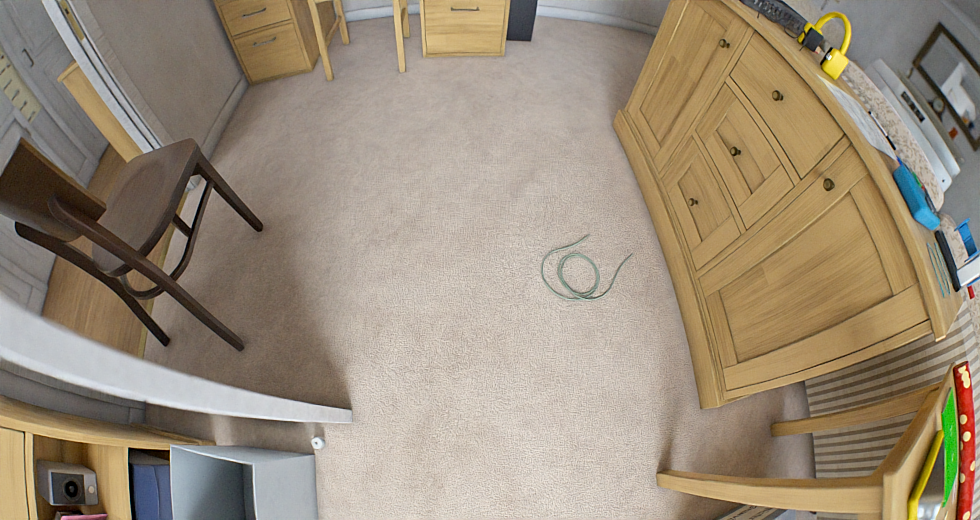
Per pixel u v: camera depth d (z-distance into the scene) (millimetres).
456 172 1206
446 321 968
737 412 857
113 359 164
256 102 1404
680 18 782
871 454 434
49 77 620
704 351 871
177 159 640
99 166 1255
